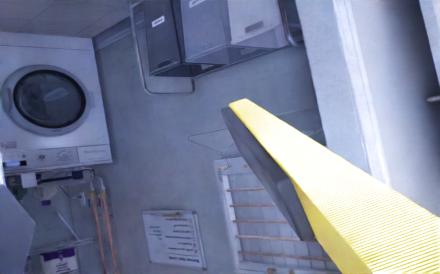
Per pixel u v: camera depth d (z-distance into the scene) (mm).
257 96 2091
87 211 3376
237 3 1745
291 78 1944
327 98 1438
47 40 2886
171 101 2554
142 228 2860
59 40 2935
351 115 1382
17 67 2739
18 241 80
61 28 2857
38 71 2763
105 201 3111
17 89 2680
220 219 2332
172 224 2616
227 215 2218
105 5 2563
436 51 1388
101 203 3215
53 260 3257
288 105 1966
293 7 1645
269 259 2099
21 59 2763
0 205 80
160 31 2107
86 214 3391
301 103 1916
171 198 2619
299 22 1643
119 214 3049
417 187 1503
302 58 1896
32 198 3433
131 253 2975
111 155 3068
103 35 3003
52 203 3515
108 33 2956
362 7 1510
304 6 1475
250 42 1831
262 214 2110
